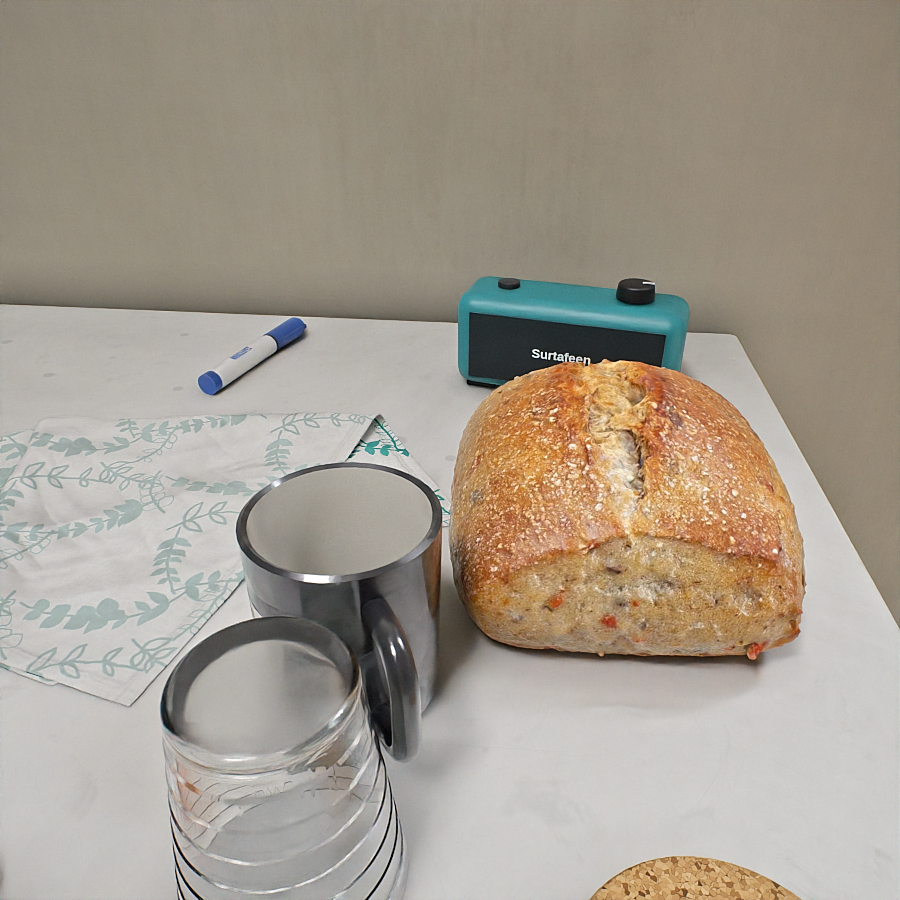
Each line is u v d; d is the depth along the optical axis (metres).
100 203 0.719
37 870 0.269
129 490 0.464
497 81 0.628
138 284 0.757
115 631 0.368
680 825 0.284
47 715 0.328
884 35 0.582
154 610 0.381
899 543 0.812
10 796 0.294
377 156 0.669
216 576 0.403
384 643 0.254
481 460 0.369
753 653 0.334
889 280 0.674
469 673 0.348
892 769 0.305
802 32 0.587
